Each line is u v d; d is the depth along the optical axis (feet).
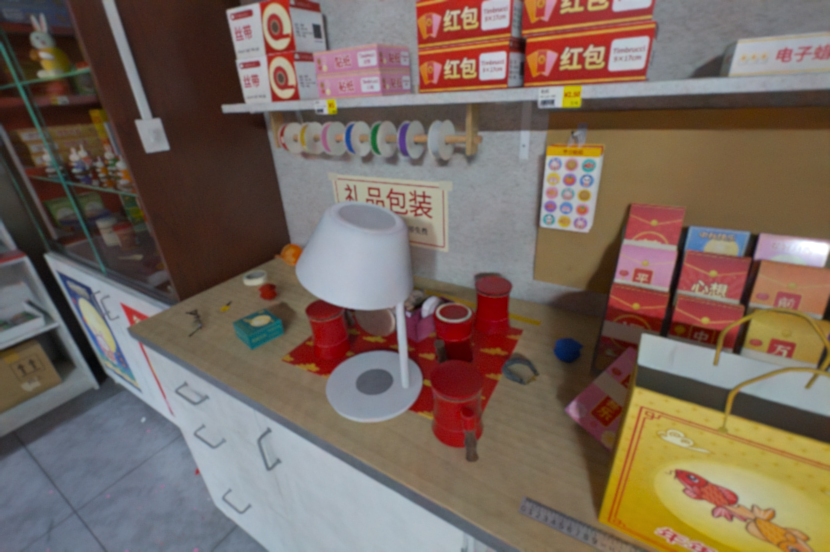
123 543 4.381
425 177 3.404
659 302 2.209
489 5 2.151
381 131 2.956
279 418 2.319
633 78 1.933
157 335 3.170
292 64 3.054
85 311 5.798
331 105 2.819
